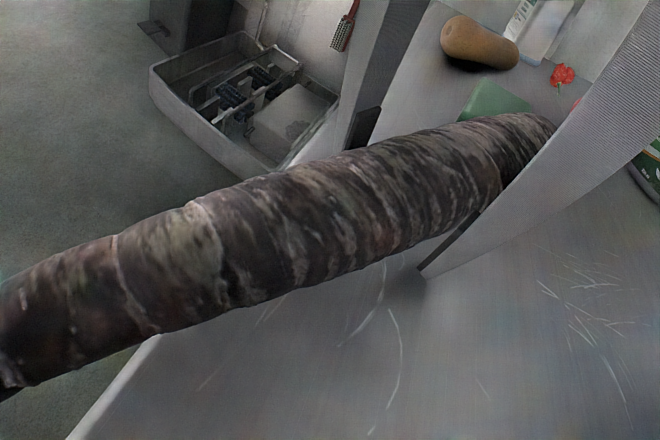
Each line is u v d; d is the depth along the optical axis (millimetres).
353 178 60
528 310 100
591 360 77
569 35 1118
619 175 286
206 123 614
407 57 311
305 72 1130
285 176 54
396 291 87
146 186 421
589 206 209
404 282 93
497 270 119
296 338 51
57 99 341
